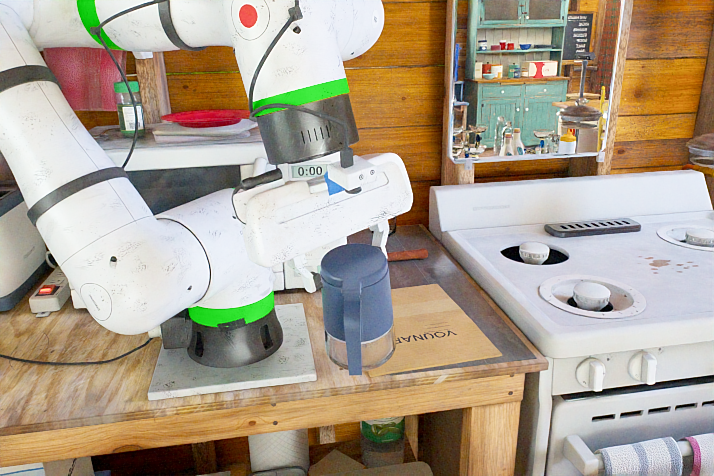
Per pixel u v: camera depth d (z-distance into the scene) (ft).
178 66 4.649
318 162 3.340
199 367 2.771
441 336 3.056
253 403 2.609
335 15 1.837
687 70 5.436
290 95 1.731
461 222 4.536
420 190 5.377
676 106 5.543
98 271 2.078
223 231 2.484
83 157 2.142
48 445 2.588
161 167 3.201
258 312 2.779
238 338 2.750
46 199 2.063
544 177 5.555
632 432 3.168
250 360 2.780
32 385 2.728
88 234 2.071
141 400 2.594
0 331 3.252
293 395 2.632
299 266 1.913
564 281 3.626
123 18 2.400
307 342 2.977
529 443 3.173
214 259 2.395
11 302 3.468
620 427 3.140
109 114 4.680
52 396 2.639
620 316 3.139
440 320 3.228
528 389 3.132
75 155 2.127
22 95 2.102
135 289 2.098
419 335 3.069
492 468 3.109
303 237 1.883
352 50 2.101
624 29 4.689
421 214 5.461
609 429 3.130
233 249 2.510
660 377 3.111
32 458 2.596
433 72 5.024
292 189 1.849
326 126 1.777
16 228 3.627
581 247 4.190
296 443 4.133
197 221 2.417
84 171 2.118
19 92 2.099
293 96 1.732
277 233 1.833
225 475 4.819
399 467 3.788
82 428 2.589
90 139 2.234
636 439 3.191
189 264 2.289
